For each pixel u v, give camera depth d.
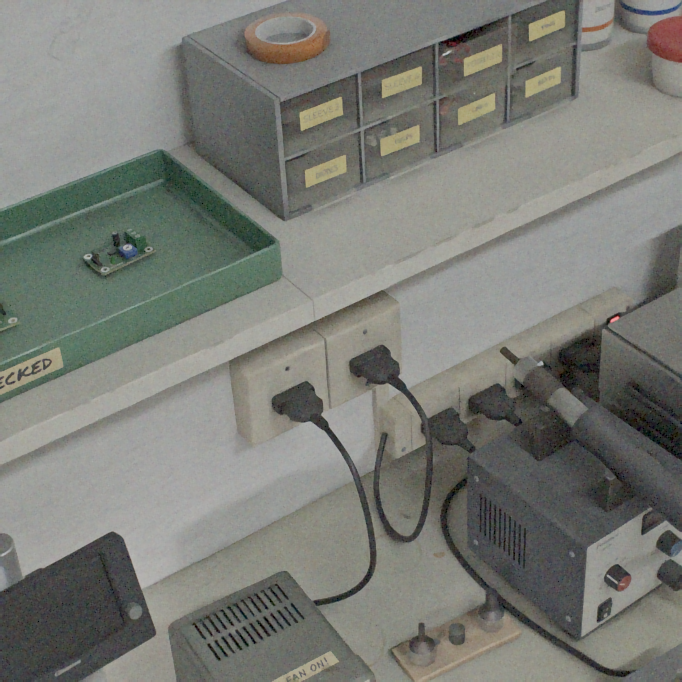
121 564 1.063
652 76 1.246
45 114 1.116
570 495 1.314
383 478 1.526
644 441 1.364
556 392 1.326
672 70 1.202
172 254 1.072
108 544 1.053
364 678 1.203
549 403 1.328
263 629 1.251
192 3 1.144
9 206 1.082
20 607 1.024
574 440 1.313
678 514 1.239
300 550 1.453
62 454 1.287
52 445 1.276
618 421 1.387
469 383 1.513
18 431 0.933
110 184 1.124
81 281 1.051
